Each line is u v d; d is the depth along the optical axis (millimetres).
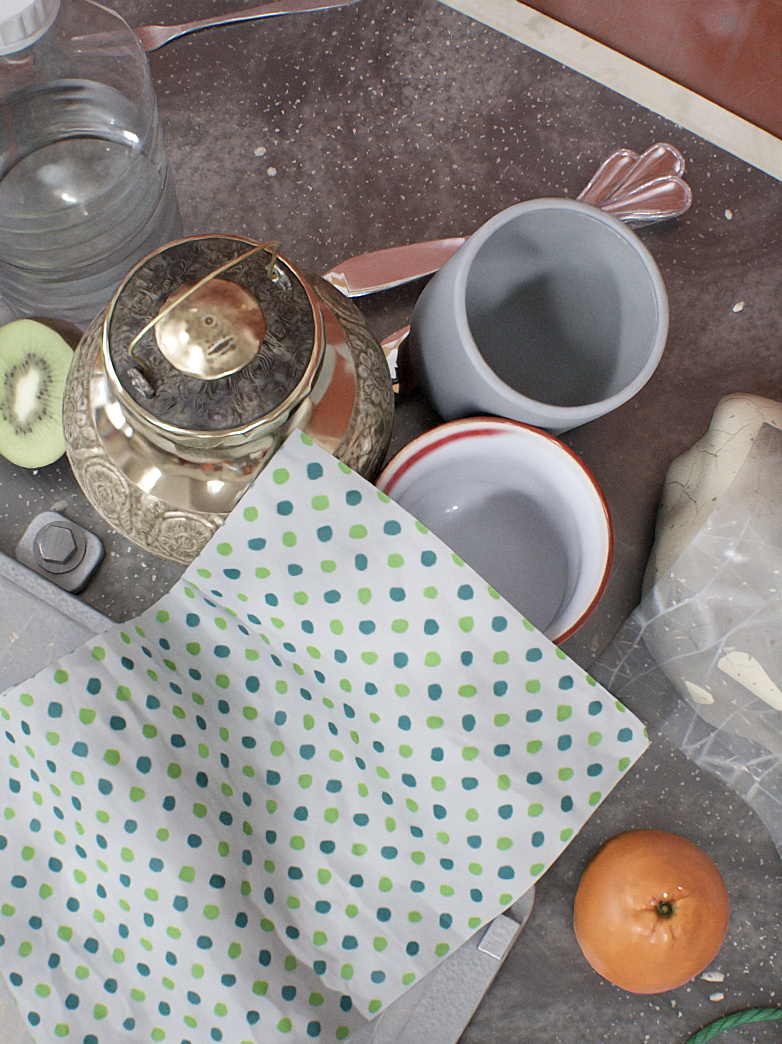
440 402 593
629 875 542
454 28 676
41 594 585
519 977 576
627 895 539
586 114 667
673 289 647
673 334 642
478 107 666
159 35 669
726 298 647
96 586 609
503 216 541
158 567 611
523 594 605
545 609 600
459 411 584
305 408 526
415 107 665
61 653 580
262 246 464
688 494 588
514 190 656
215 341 483
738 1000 576
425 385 597
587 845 590
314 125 661
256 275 495
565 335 626
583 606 543
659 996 576
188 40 670
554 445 555
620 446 630
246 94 664
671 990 576
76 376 547
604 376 601
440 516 610
